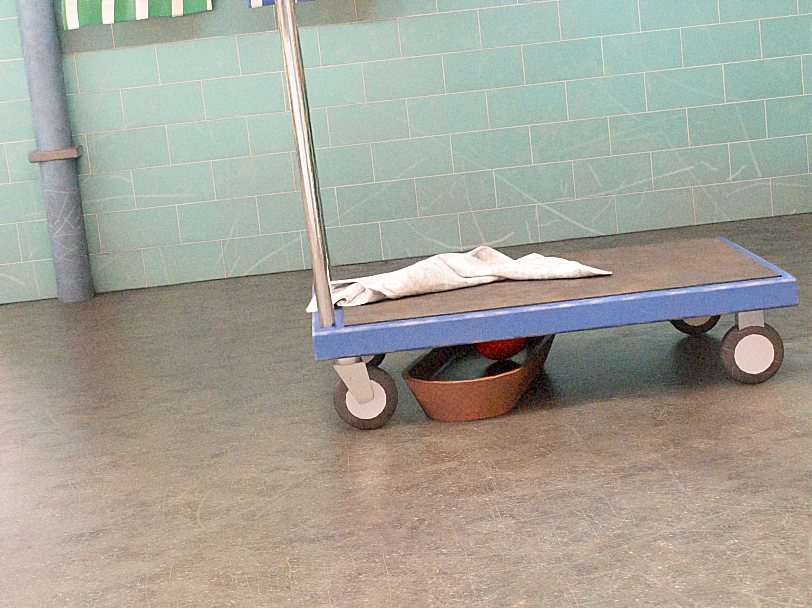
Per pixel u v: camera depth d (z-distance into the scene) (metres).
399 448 2.442
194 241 4.207
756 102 4.221
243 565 1.995
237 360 3.199
